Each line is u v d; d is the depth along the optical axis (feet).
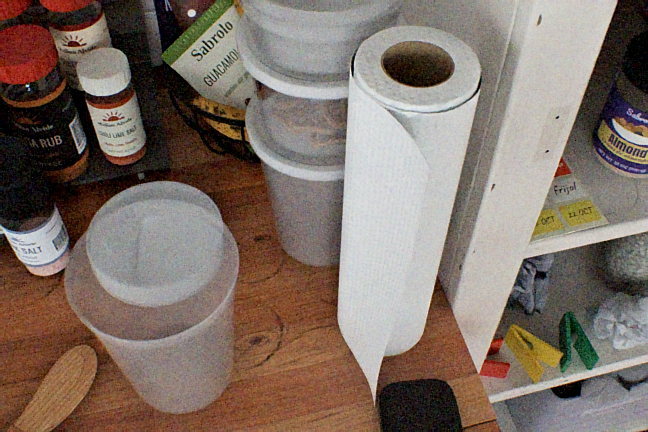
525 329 2.921
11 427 1.781
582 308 2.986
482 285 2.031
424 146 1.357
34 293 2.105
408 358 1.994
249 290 2.125
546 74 1.444
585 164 2.147
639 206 2.048
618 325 2.824
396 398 1.862
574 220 2.003
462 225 1.894
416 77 1.470
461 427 1.815
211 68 2.341
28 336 2.016
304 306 2.094
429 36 1.413
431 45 1.400
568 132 1.605
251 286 2.134
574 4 1.320
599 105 2.311
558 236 1.976
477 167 1.723
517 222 1.831
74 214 2.293
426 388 1.881
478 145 1.684
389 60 1.411
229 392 1.923
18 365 1.959
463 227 1.887
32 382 1.928
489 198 1.719
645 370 3.010
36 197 1.904
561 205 2.041
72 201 2.326
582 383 3.048
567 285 3.057
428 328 2.054
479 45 1.571
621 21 2.597
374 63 1.359
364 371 1.956
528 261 2.726
